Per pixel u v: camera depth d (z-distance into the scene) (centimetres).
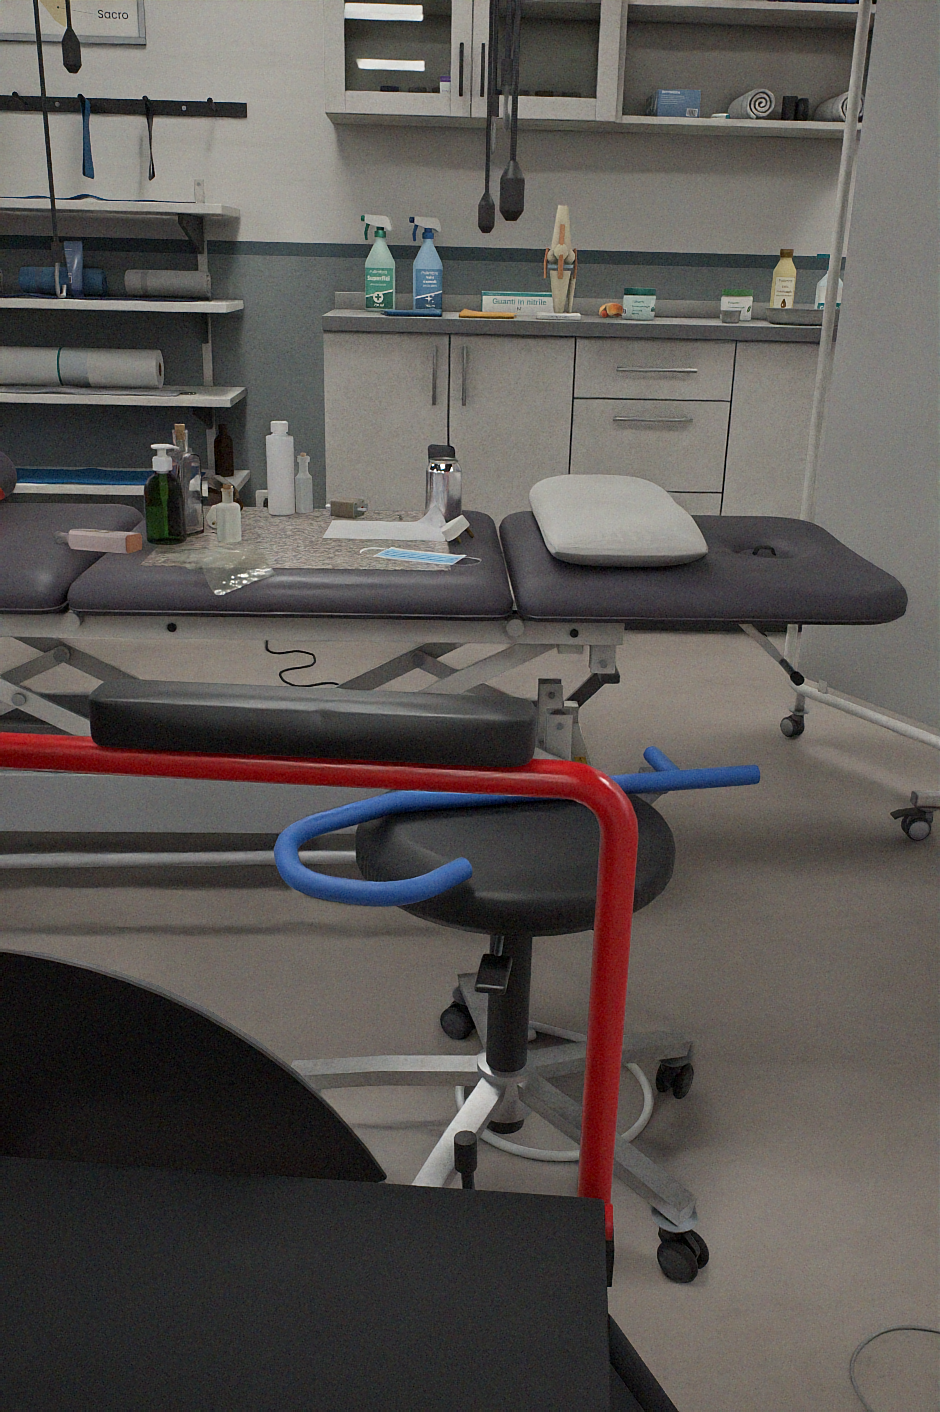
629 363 347.5
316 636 195.3
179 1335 68.8
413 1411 64.6
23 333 385.0
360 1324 69.7
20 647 348.9
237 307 370.6
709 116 368.9
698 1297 134.9
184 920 208.4
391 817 137.7
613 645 201.6
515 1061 148.0
